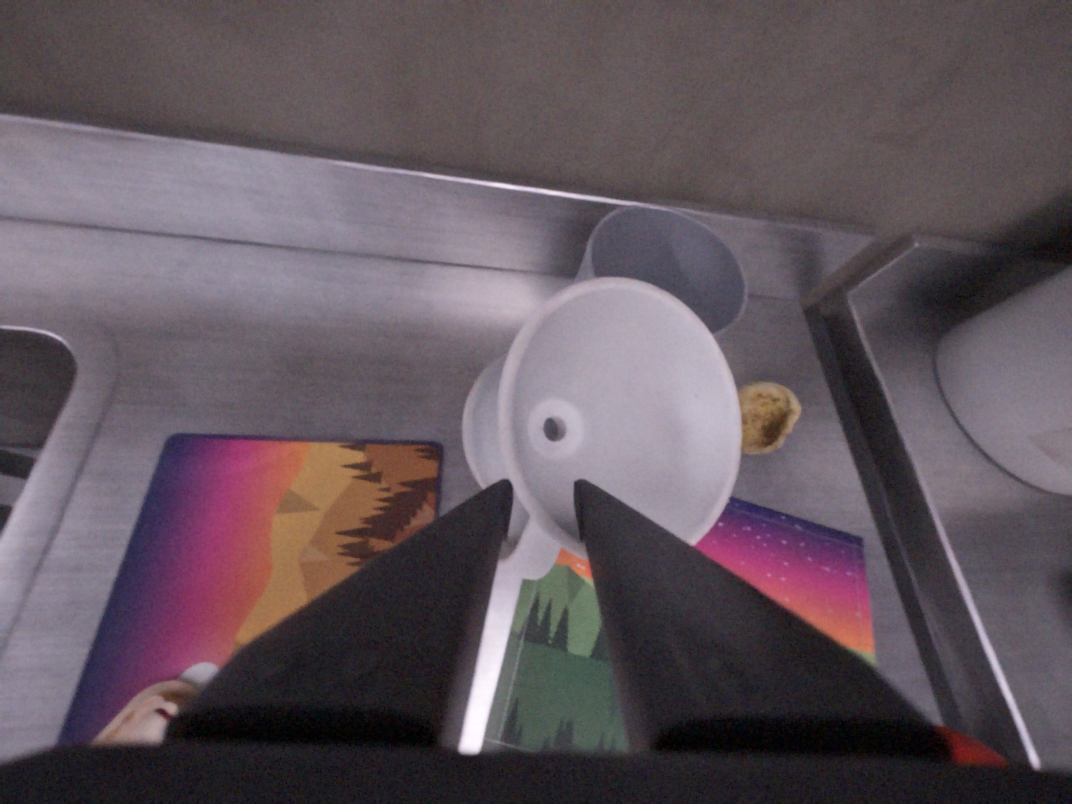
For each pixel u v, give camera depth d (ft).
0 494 1.579
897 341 1.301
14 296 0.941
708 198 1.041
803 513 1.072
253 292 1.049
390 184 0.939
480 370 1.074
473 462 0.682
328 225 1.050
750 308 1.336
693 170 0.965
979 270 1.246
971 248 1.178
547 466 0.661
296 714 0.169
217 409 0.919
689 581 0.260
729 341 1.264
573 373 0.673
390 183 0.936
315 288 1.085
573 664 0.837
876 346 1.275
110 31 0.698
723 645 0.198
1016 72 0.779
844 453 1.171
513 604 0.866
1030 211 1.096
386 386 1.011
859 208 1.078
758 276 1.266
